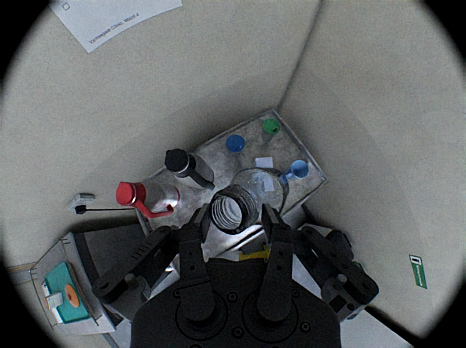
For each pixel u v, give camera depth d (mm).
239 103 554
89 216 516
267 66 427
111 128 284
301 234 80
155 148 484
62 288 252
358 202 587
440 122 136
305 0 208
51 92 108
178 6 144
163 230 76
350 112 412
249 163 557
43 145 151
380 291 564
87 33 91
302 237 78
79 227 513
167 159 296
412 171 266
